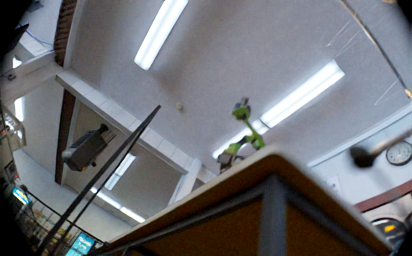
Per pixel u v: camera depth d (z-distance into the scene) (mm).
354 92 2316
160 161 4325
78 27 2703
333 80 2231
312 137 2869
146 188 5231
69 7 2552
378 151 243
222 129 3213
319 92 2372
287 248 712
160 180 4798
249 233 704
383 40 1880
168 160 3553
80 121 4238
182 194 3162
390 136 2211
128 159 4392
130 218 6980
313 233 607
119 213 6991
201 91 2881
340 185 2415
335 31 1987
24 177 5963
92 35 2756
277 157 449
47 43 2970
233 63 2511
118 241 1282
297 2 1926
